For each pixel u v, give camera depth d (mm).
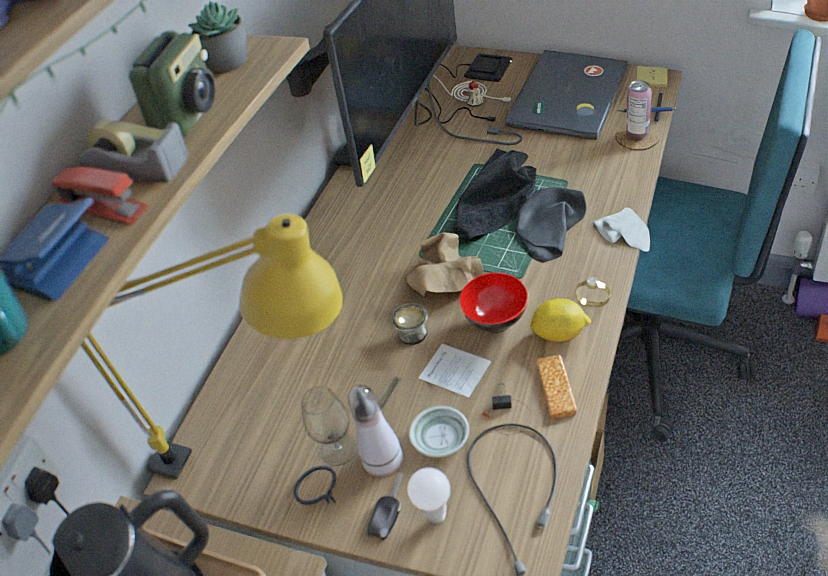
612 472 2140
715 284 1962
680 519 2050
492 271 1586
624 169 1808
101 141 968
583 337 1484
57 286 855
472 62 2080
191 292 1362
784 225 2439
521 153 1806
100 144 964
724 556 1977
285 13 1508
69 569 866
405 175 1786
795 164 1586
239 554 1131
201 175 1024
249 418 1344
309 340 1465
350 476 1277
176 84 1002
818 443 2203
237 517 1215
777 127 1549
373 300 1535
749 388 2330
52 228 840
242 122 1100
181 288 1330
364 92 1416
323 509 1234
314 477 1273
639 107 1798
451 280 1515
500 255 1616
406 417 1358
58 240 881
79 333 827
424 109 1957
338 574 1295
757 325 2491
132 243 917
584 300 1539
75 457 1094
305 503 1219
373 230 1665
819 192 2325
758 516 2057
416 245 1637
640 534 2021
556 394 1379
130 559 898
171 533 1146
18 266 842
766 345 2442
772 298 2567
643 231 1672
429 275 1491
